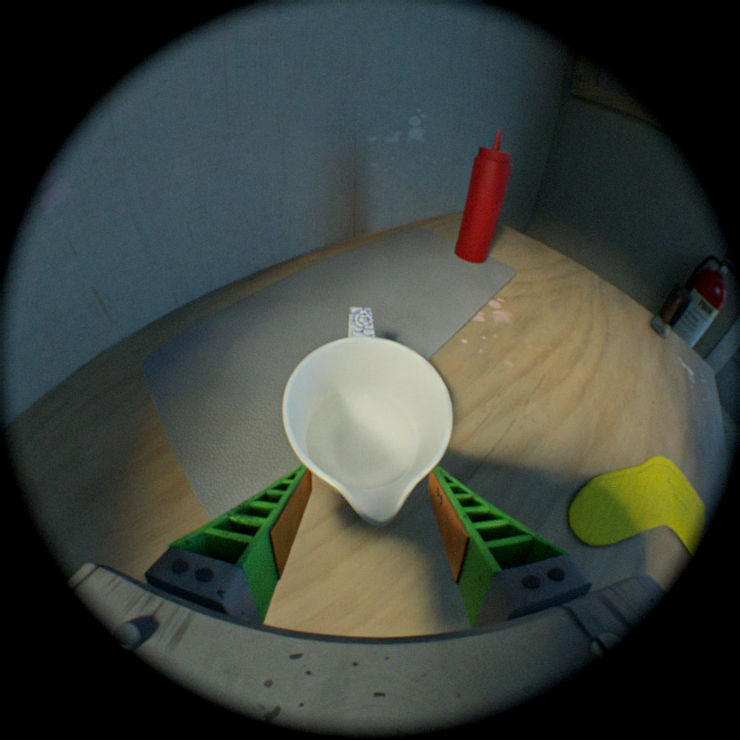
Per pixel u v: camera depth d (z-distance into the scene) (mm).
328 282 334
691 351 303
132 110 124
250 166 260
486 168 285
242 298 315
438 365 252
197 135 193
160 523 138
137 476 157
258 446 186
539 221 936
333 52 203
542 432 204
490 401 225
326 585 128
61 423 171
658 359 277
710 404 215
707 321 433
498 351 268
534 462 185
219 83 164
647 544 120
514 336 286
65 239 149
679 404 219
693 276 452
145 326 277
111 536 119
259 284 336
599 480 165
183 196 229
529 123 544
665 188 448
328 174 338
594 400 227
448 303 314
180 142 186
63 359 204
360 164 358
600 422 208
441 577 133
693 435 185
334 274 347
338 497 168
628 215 623
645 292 698
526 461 186
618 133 474
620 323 329
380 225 472
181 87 141
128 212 192
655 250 594
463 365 253
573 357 268
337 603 121
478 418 214
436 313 299
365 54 224
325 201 366
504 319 306
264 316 285
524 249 472
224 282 337
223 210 275
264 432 194
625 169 537
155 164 183
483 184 302
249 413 204
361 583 131
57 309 175
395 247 412
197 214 255
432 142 410
